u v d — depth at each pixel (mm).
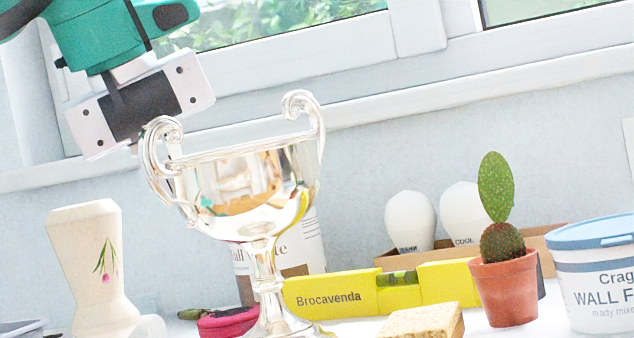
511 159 1374
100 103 1073
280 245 1335
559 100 1345
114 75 1077
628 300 931
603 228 983
